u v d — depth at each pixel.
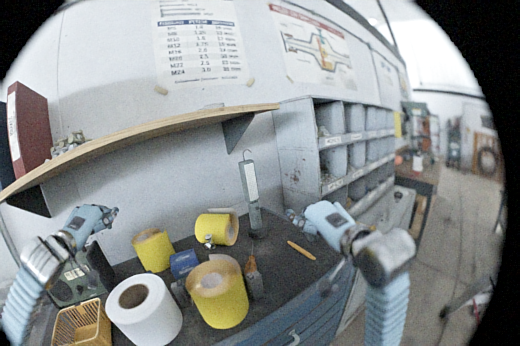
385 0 1.749
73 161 0.364
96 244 0.491
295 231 0.647
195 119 0.436
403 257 0.165
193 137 0.727
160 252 0.550
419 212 1.657
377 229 0.826
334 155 0.840
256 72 0.766
